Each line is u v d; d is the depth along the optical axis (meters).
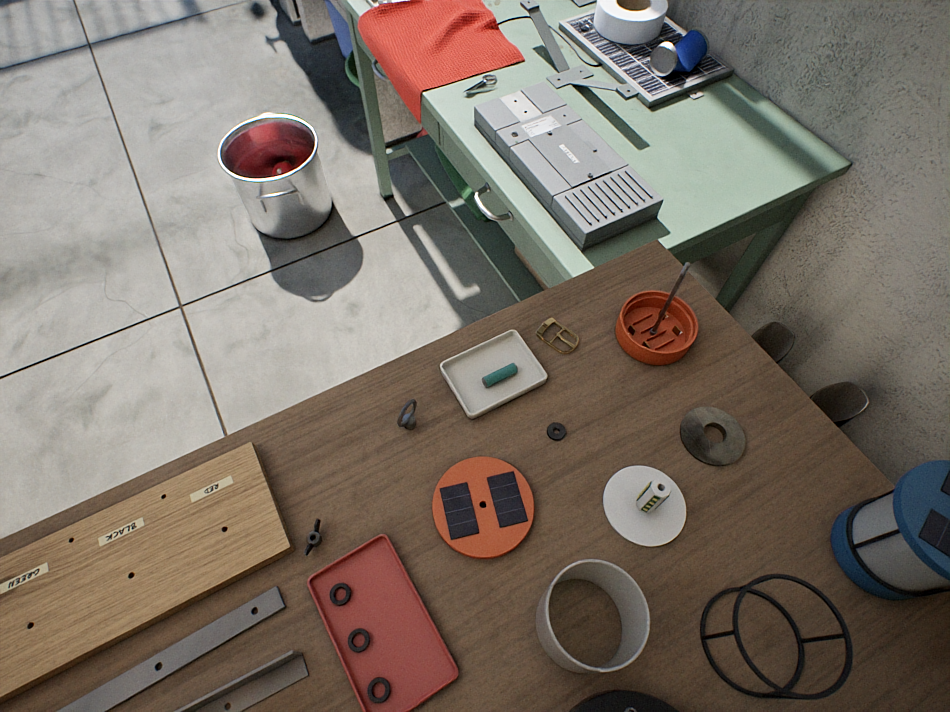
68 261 1.974
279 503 0.667
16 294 1.903
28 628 0.584
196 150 2.261
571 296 0.816
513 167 1.084
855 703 0.558
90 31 2.704
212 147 2.269
